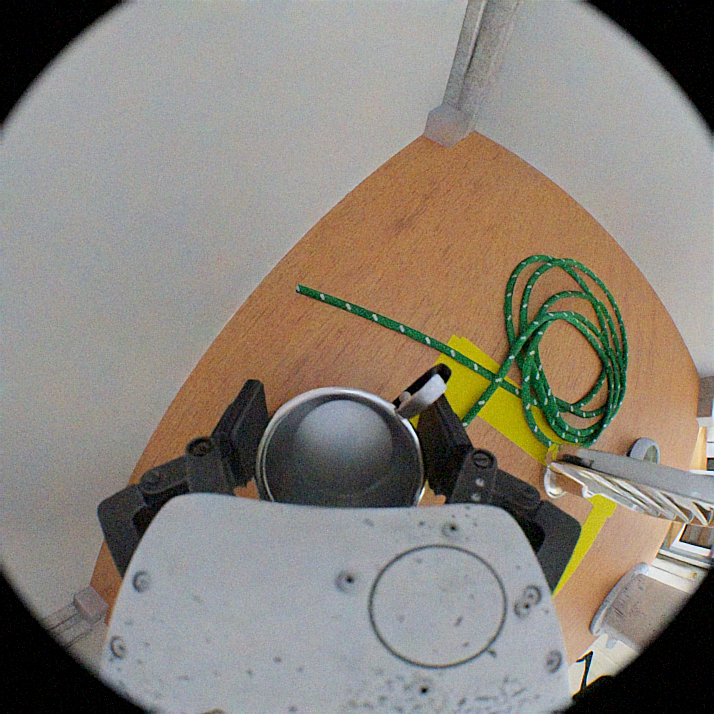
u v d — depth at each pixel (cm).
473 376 17.2
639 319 18.6
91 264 6.3
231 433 8.4
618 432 16.1
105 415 10.5
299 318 18.0
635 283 19.6
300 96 9.0
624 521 13.9
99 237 6.0
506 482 7.4
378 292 18.5
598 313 18.0
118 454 12.8
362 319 18.0
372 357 17.5
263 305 18.2
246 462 9.2
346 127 13.5
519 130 19.6
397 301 18.3
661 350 17.9
